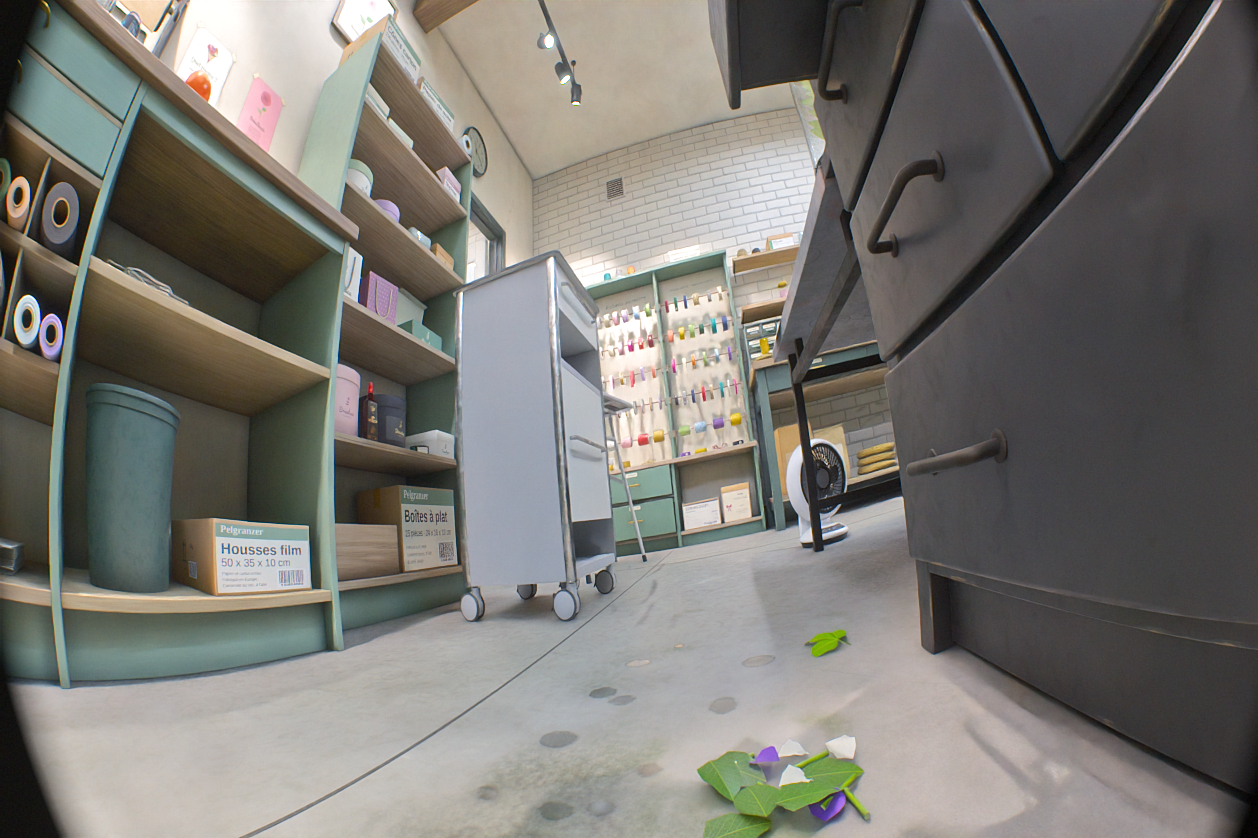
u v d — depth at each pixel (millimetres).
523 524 1140
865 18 319
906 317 383
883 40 300
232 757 225
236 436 875
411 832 233
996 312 227
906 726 288
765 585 1087
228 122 489
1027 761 163
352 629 957
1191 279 59
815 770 273
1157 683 83
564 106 3292
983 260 240
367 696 508
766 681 496
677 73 3165
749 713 422
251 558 569
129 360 428
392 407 1378
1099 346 128
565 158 3858
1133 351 103
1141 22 52
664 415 3322
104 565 231
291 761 273
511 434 1193
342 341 1306
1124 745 100
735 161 3607
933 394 343
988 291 233
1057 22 104
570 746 406
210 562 473
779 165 3517
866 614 623
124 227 431
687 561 1996
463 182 1990
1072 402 155
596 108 3382
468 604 1134
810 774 270
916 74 264
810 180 3432
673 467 2917
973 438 276
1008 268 205
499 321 1267
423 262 1630
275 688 443
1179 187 58
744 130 3647
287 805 204
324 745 331
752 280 3390
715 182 3610
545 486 1144
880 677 399
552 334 1209
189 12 534
